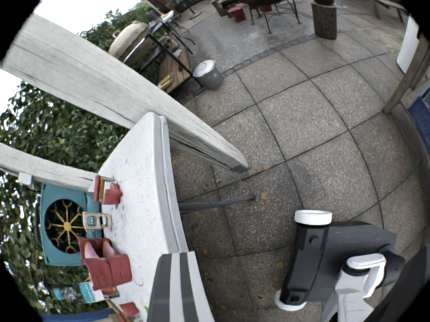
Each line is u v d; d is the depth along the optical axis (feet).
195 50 5.632
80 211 1.083
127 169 0.769
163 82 4.360
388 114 1.386
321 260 1.328
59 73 0.273
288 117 2.721
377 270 0.501
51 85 0.280
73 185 1.352
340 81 2.167
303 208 2.193
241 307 2.015
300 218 1.735
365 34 1.496
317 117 2.389
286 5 3.636
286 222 2.267
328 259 1.294
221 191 3.091
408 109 0.711
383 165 1.419
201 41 5.732
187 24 8.884
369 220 1.382
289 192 2.390
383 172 1.398
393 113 1.285
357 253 1.048
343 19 1.974
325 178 2.095
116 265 0.502
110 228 0.797
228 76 3.899
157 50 3.261
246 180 2.874
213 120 3.710
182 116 1.183
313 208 2.083
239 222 2.712
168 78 4.285
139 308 0.478
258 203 2.631
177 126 1.107
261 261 2.252
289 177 2.458
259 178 2.750
